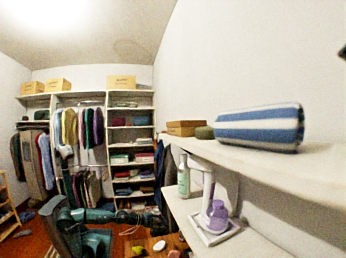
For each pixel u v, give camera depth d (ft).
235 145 0.719
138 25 4.003
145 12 3.356
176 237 2.002
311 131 0.534
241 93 1.188
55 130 4.282
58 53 4.328
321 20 0.306
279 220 0.643
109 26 3.730
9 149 3.054
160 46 5.437
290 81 0.668
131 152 7.186
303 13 0.399
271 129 0.420
